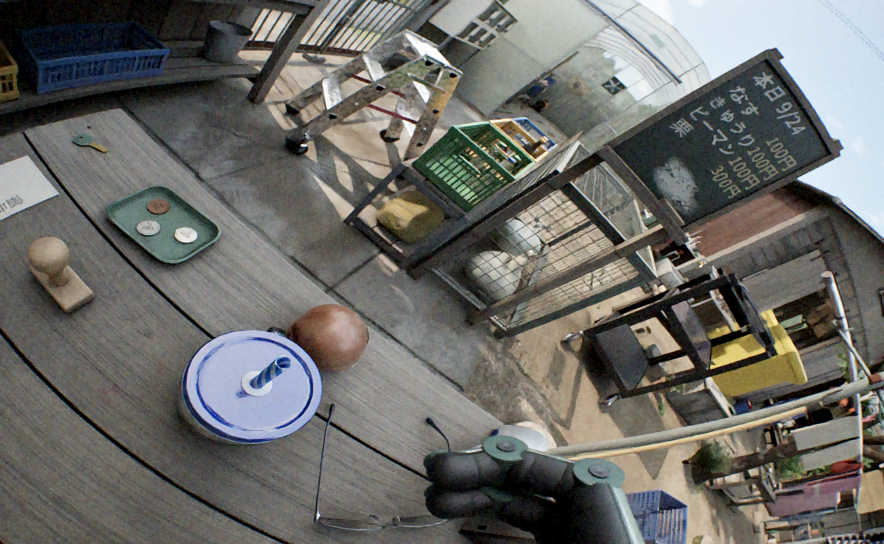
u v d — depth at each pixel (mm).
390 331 1306
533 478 75
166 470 192
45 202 204
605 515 57
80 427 165
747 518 3085
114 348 211
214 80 1343
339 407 319
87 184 241
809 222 3011
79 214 227
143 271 256
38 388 155
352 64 1389
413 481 319
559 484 72
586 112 6942
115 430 182
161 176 305
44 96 559
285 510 230
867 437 1451
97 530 131
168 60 961
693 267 3890
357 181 1649
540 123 6155
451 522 313
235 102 1371
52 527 110
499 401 1466
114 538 135
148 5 736
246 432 143
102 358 201
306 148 1447
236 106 1364
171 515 173
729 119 700
